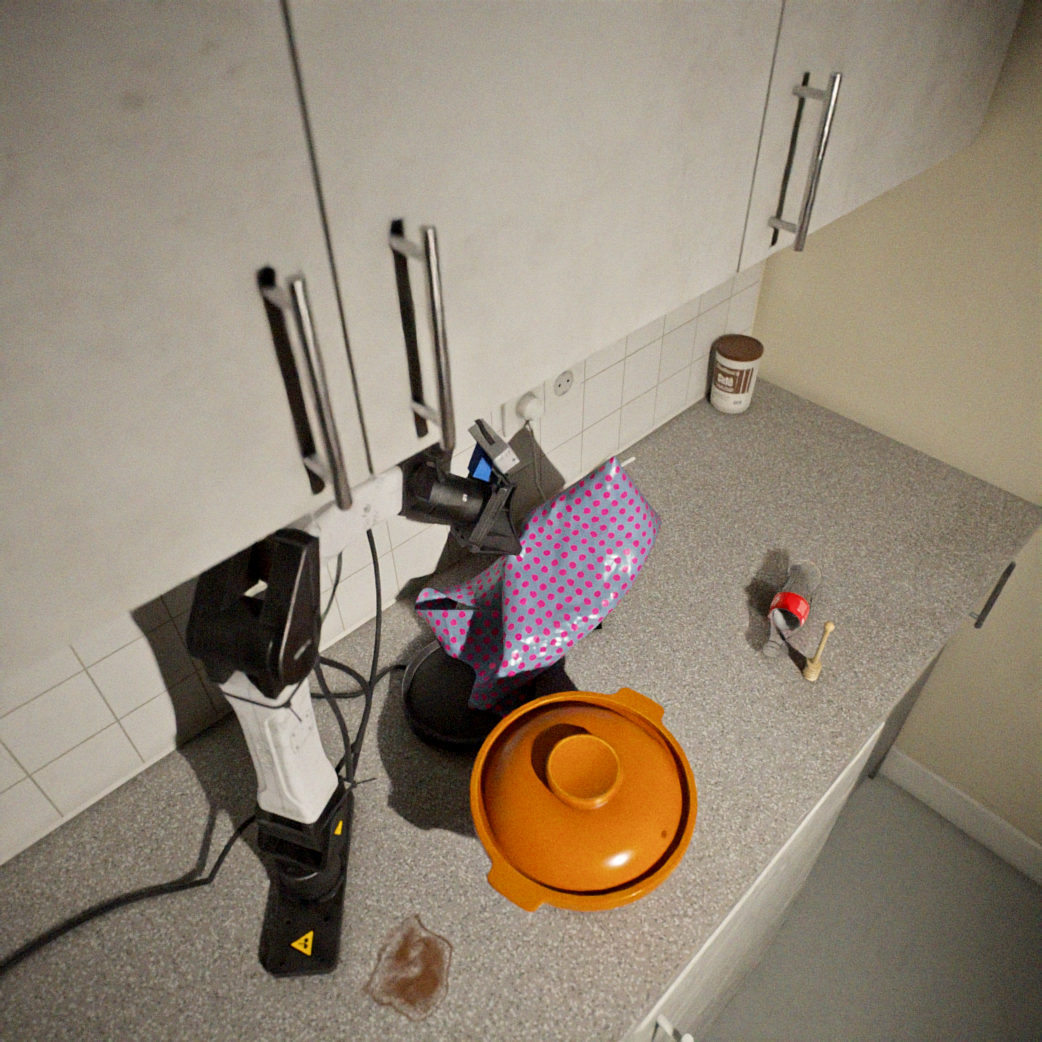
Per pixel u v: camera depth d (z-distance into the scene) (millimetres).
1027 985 1625
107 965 839
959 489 1384
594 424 1368
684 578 1236
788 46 722
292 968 820
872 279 1400
